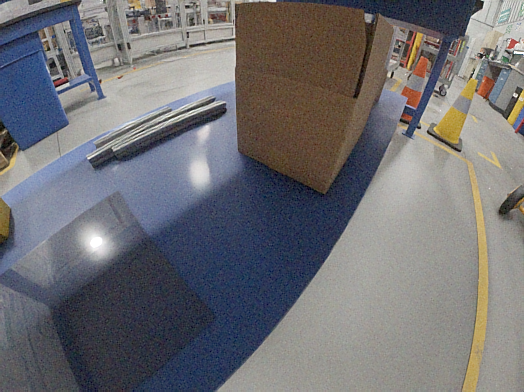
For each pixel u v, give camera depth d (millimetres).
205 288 261
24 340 157
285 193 392
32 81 804
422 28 487
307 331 386
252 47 294
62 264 261
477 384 207
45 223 316
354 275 478
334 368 322
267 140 399
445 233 548
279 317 234
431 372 270
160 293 251
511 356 213
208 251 303
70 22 1165
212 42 3904
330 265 503
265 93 336
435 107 1546
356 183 414
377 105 766
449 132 988
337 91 256
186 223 339
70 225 319
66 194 378
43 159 852
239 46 307
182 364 187
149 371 175
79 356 169
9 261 240
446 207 634
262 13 246
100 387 148
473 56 4131
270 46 275
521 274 373
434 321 357
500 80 2018
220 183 409
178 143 515
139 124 555
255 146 432
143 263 282
